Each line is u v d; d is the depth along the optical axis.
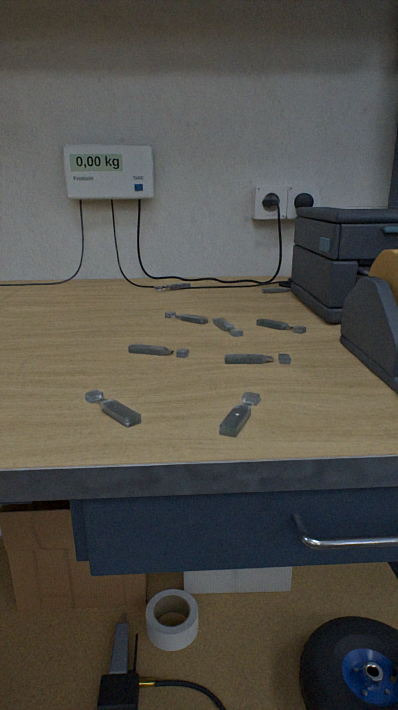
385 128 1.034
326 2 0.949
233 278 1.088
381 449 0.368
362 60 0.987
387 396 0.462
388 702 0.822
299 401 0.453
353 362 0.553
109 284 1.030
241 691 0.893
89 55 0.957
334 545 0.391
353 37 0.972
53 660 0.955
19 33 0.938
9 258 1.084
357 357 0.562
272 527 0.430
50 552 1.016
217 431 0.397
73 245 1.082
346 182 1.068
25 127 0.995
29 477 0.350
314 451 0.366
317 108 1.013
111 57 0.961
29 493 0.355
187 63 0.972
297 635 1.004
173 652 0.969
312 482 0.365
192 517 0.421
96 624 1.034
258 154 1.038
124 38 0.951
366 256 0.667
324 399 0.456
